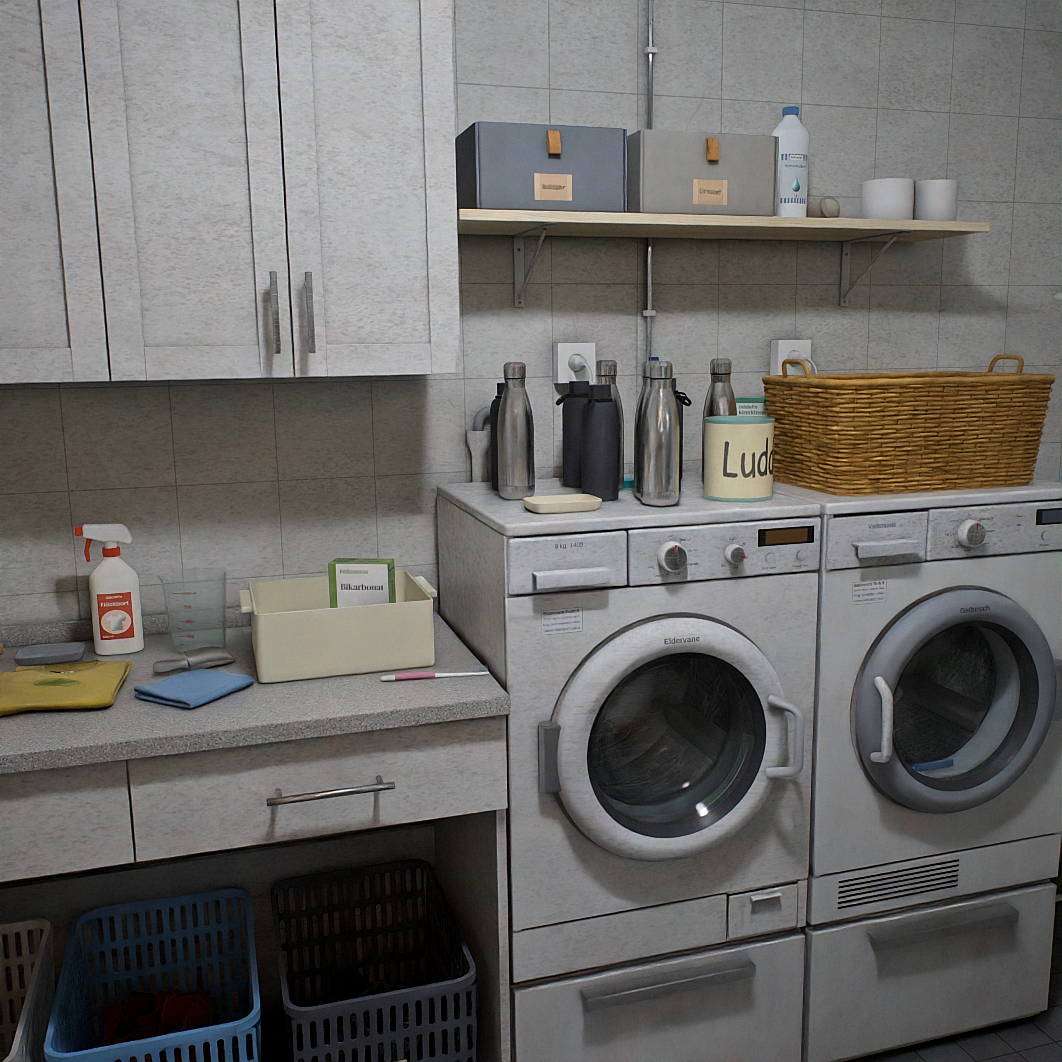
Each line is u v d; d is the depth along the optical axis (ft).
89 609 6.991
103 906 7.271
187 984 7.605
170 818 5.400
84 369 5.750
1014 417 6.810
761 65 7.765
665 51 7.534
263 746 5.483
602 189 6.751
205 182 5.802
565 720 5.926
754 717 6.310
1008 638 6.797
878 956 7.024
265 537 7.255
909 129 8.210
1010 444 6.849
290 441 7.200
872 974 7.034
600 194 6.752
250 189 5.852
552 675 5.983
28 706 5.542
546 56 7.291
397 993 6.083
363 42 5.927
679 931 6.525
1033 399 6.820
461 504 6.731
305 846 7.631
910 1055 7.276
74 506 6.861
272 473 7.199
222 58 5.727
